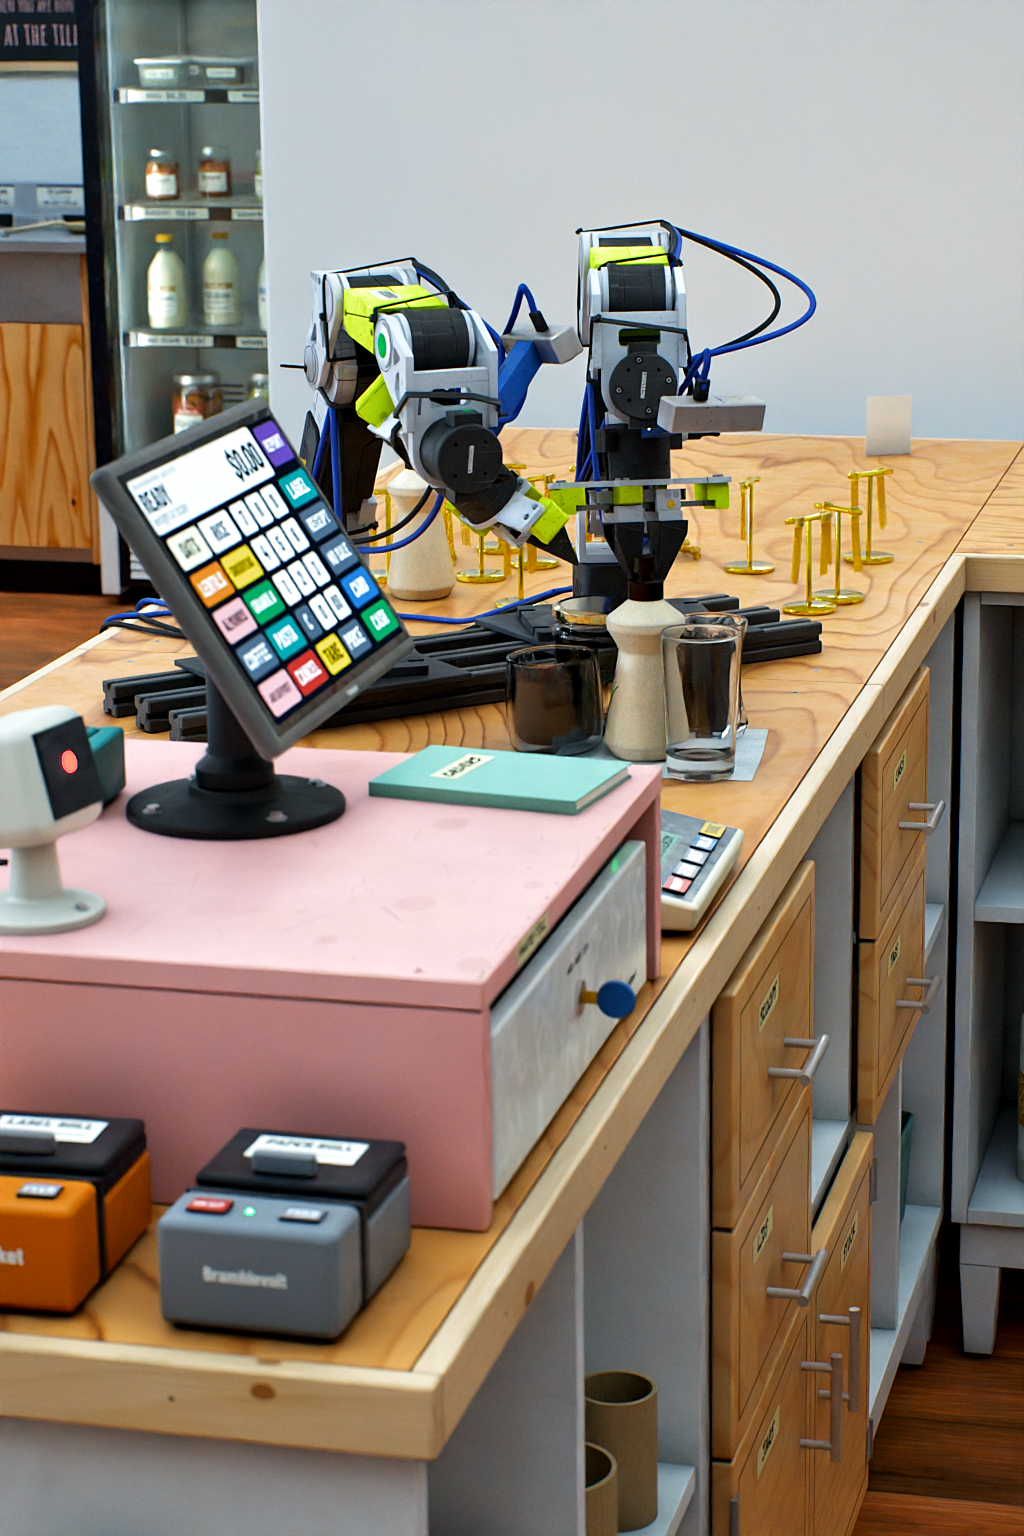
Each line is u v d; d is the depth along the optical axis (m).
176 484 2.087
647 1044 2.203
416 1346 1.751
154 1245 1.887
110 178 8.160
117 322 8.248
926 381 4.713
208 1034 1.908
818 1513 3.001
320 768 2.312
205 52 8.642
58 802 1.938
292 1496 1.755
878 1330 3.660
